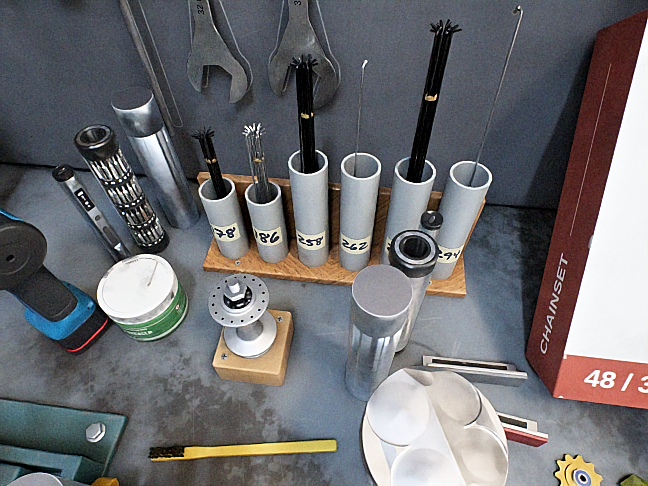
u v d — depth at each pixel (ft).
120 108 1.374
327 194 1.416
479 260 1.756
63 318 1.362
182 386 1.449
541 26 1.244
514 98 1.442
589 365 1.225
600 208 1.109
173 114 1.691
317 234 1.526
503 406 1.396
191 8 1.337
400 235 1.089
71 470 1.132
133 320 1.404
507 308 1.618
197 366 1.492
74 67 1.573
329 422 1.372
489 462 0.795
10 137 1.922
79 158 1.976
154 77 1.493
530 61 1.332
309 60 1.090
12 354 1.527
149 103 1.398
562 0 1.182
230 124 1.694
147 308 1.402
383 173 1.801
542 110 1.464
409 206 1.334
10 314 1.627
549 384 1.293
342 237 1.545
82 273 1.739
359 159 1.357
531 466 1.287
